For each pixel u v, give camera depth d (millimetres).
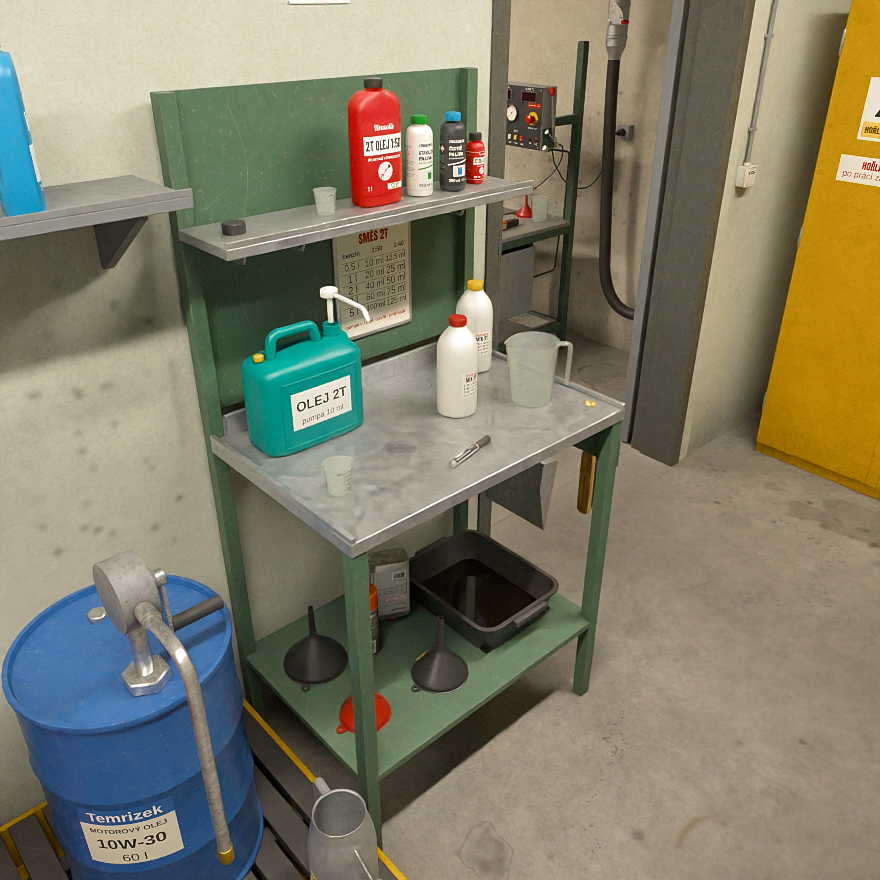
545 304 4873
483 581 2315
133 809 1430
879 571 2828
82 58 1380
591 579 2130
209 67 1531
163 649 1493
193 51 1500
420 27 1815
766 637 2541
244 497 1960
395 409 1895
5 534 1592
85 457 1646
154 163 1526
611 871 1868
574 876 1858
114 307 1574
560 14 4144
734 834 1950
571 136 4030
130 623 1284
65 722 1345
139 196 1292
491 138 2069
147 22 1429
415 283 2044
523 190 1874
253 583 2082
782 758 2142
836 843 1929
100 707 1373
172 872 1538
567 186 4149
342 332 1748
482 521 2654
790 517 3116
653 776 2093
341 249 1844
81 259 1500
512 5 4347
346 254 1858
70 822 1469
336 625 2182
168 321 1661
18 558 1628
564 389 1990
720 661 2450
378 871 1702
